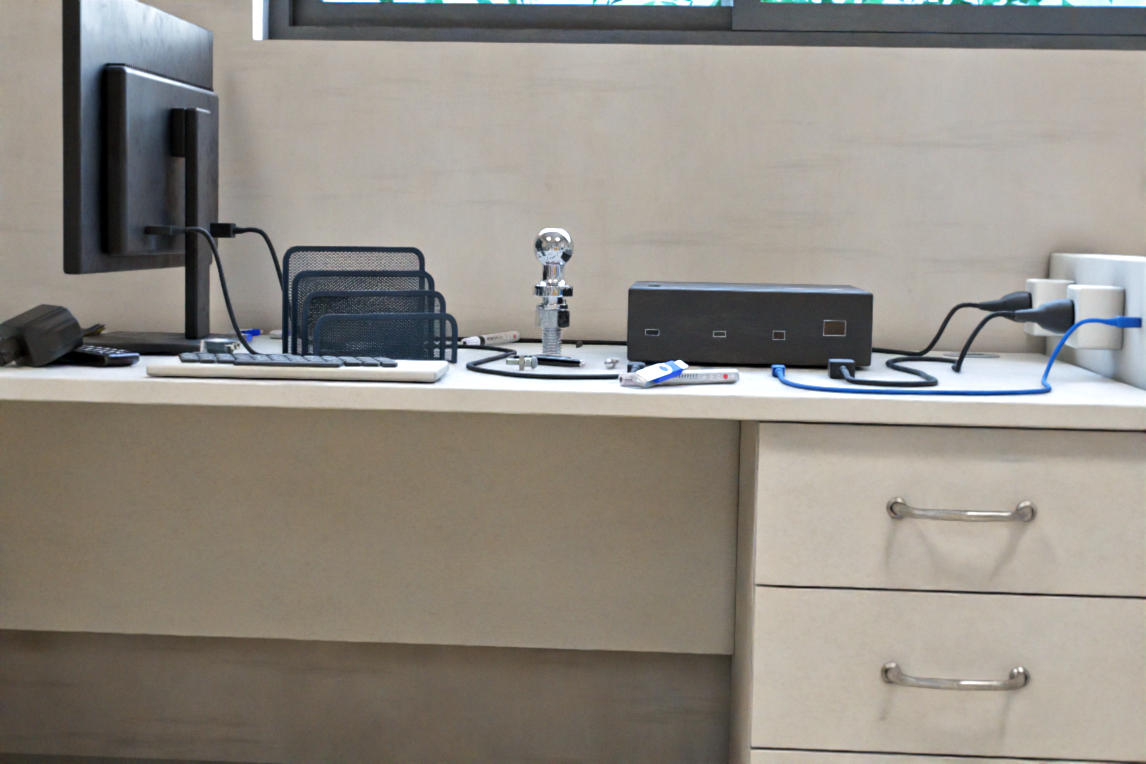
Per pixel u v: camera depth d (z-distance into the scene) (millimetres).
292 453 2391
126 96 2001
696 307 2098
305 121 2517
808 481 1776
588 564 2376
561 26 2601
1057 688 1776
